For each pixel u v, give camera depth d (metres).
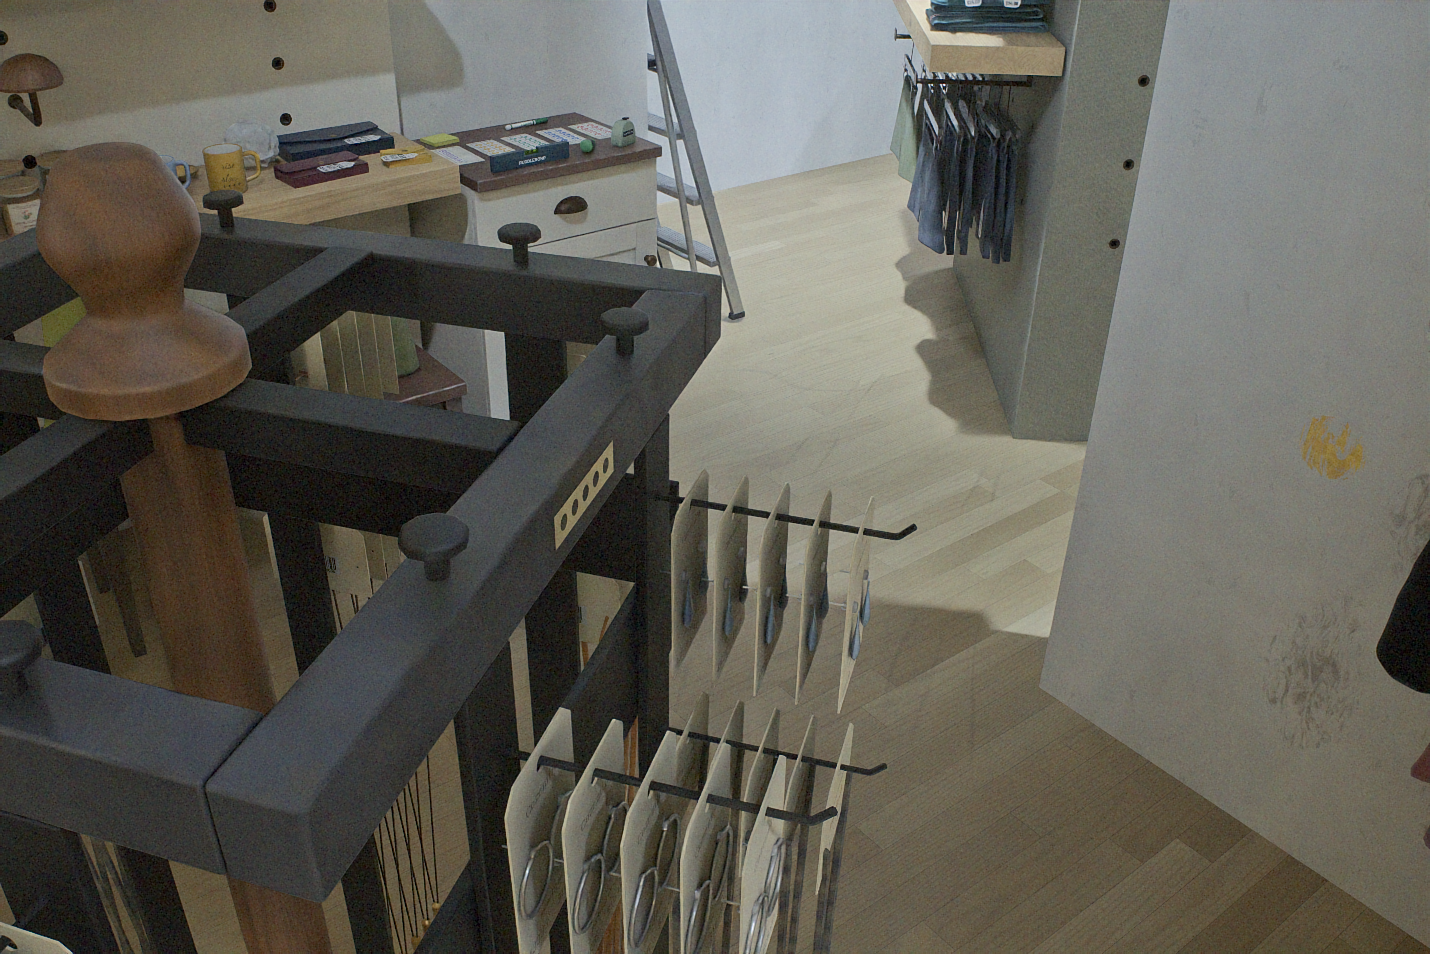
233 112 2.946
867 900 2.279
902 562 3.235
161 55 2.790
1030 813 2.473
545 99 3.547
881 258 5.159
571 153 3.249
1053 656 2.745
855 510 3.451
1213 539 2.313
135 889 0.835
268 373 0.724
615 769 0.438
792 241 5.314
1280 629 2.252
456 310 0.637
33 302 0.637
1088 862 2.363
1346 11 1.828
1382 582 2.062
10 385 0.513
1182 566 2.390
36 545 0.691
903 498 3.511
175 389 0.471
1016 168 3.904
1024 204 3.773
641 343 0.544
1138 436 2.382
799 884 0.694
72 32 2.656
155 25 2.755
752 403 3.999
